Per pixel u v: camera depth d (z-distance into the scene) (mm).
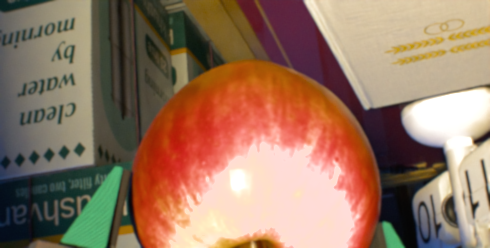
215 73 162
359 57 479
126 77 794
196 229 144
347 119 157
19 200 669
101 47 731
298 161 143
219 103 149
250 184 140
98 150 676
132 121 791
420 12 424
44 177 671
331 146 147
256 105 147
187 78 988
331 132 149
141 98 836
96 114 687
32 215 661
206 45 1116
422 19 433
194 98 154
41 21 728
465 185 607
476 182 586
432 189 679
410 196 2317
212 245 146
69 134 677
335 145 148
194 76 1015
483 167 573
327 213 144
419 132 651
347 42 455
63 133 679
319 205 143
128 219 637
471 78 538
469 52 489
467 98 620
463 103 619
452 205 662
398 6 414
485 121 633
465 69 519
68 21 720
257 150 141
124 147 751
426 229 694
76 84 694
